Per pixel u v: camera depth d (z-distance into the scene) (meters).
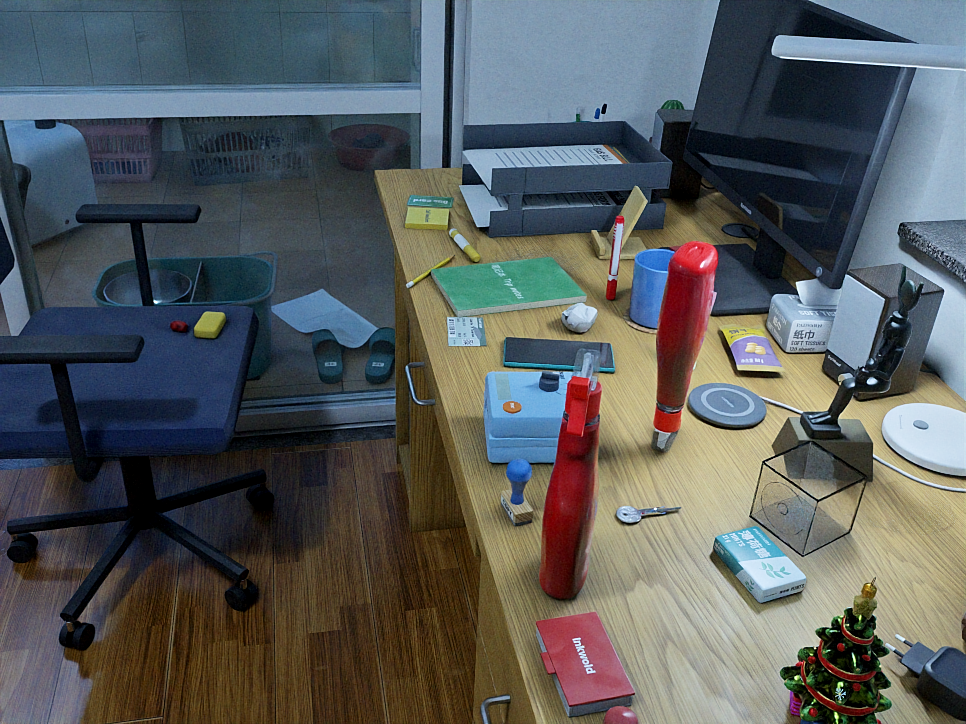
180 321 1.865
